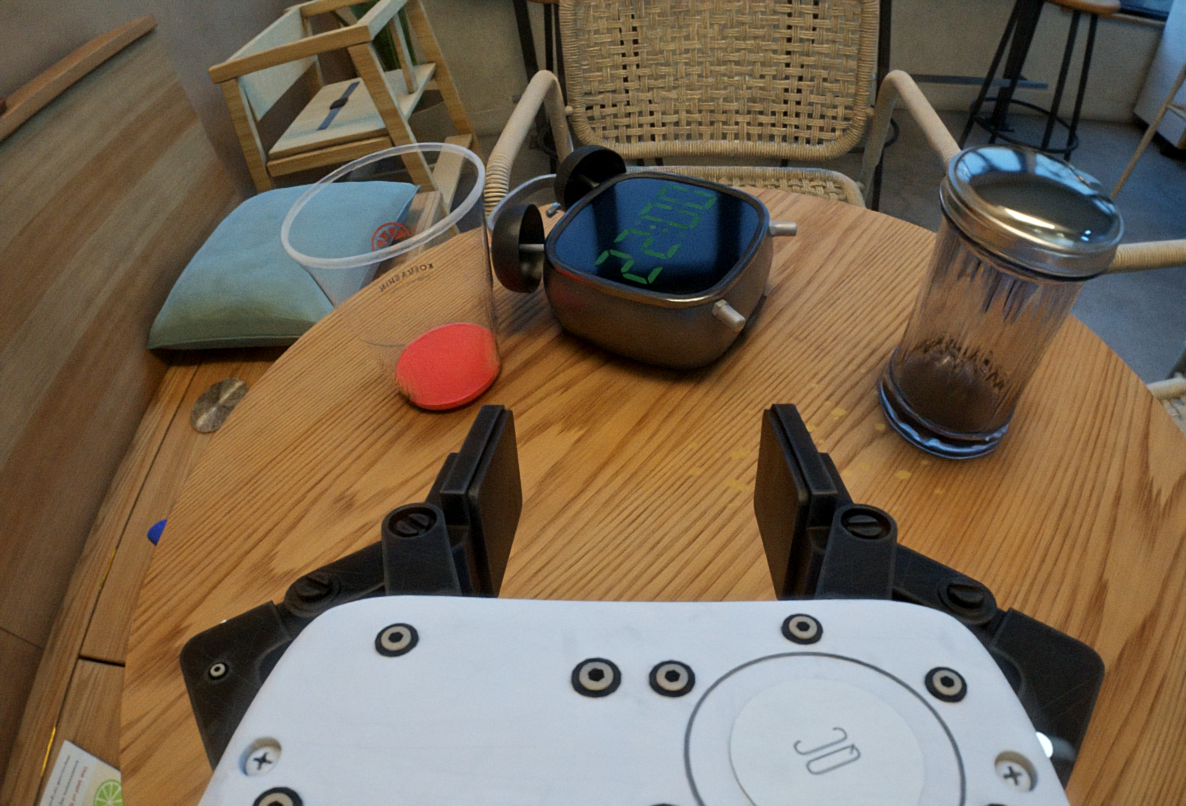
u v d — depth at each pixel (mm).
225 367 859
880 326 331
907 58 1872
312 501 300
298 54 1001
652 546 264
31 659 551
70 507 657
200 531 295
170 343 826
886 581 87
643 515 275
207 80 1148
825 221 400
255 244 828
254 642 89
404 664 68
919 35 1798
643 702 61
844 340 328
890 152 1822
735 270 292
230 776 53
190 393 833
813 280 362
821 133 917
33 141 591
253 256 810
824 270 367
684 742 56
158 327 817
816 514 108
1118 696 186
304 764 54
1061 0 1098
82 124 675
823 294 353
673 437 300
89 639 581
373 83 1062
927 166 1753
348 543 282
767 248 316
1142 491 240
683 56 884
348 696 63
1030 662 77
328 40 985
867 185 973
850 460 279
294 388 356
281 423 338
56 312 651
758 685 63
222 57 1195
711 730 57
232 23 1218
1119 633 201
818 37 818
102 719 517
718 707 60
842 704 59
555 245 323
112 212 752
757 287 311
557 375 336
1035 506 247
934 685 60
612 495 283
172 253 895
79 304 693
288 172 1208
